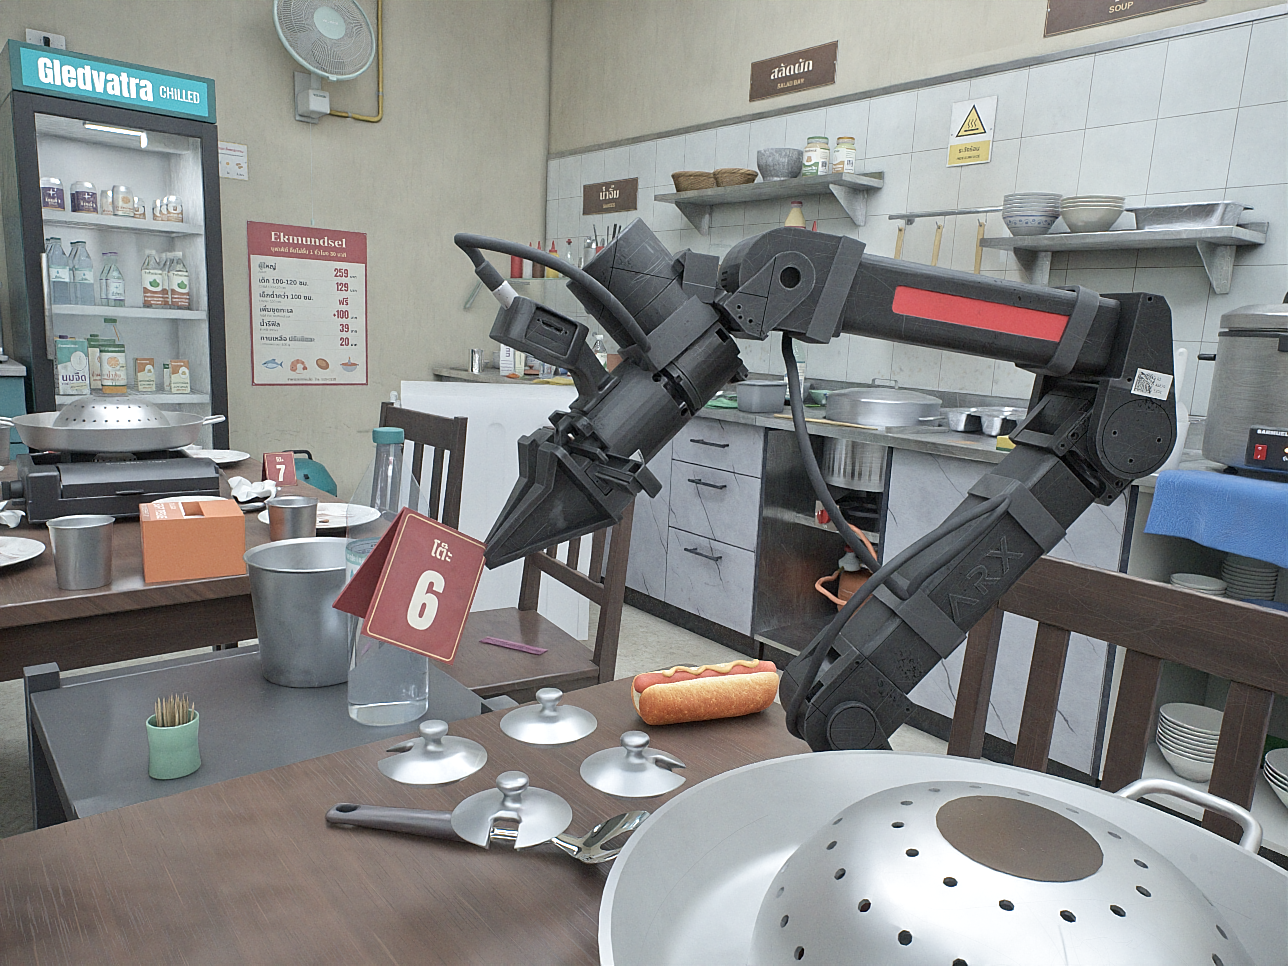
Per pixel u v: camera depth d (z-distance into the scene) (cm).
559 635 200.9
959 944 29.8
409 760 59.2
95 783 86.8
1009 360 62.0
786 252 55.3
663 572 345.8
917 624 61.6
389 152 440.3
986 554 61.8
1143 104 261.3
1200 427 254.6
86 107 309.2
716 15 388.9
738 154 383.7
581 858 64.0
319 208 424.5
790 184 334.3
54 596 117.8
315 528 141.4
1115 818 46.1
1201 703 257.9
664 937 40.3
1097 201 255.1
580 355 54.8
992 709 243.5
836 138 344.3
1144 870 33.2
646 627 347.8
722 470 317.4
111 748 93.6
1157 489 202.3
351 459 453.3
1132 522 212.3
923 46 314.4
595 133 459.6
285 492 189.5
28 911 57.9
